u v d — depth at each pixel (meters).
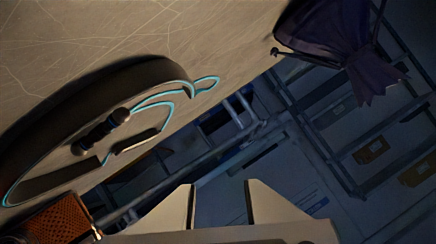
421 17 3.629
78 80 0.187
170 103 0.330
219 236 0.112
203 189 3.555
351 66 0.300
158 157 2.682
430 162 3.087
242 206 3.513
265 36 0.331
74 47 0.157
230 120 3.528
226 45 0.284
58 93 0.186
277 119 1.369
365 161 3.167
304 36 0.301
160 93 0.287
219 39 0.262
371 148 3.166
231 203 3.526
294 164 3.536
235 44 0.296
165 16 0.182
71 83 0.185
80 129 0.199
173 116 0.394
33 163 0.200
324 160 3.447
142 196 1.091
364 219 3.446
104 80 0.200
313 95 3.577
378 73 0.286
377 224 3.435
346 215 3.459
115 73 0.202
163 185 1.126
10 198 0.251
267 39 0.345
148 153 2.748
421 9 3.638
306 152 3.526
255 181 0.176
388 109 3.547
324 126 3.159
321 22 0.287
